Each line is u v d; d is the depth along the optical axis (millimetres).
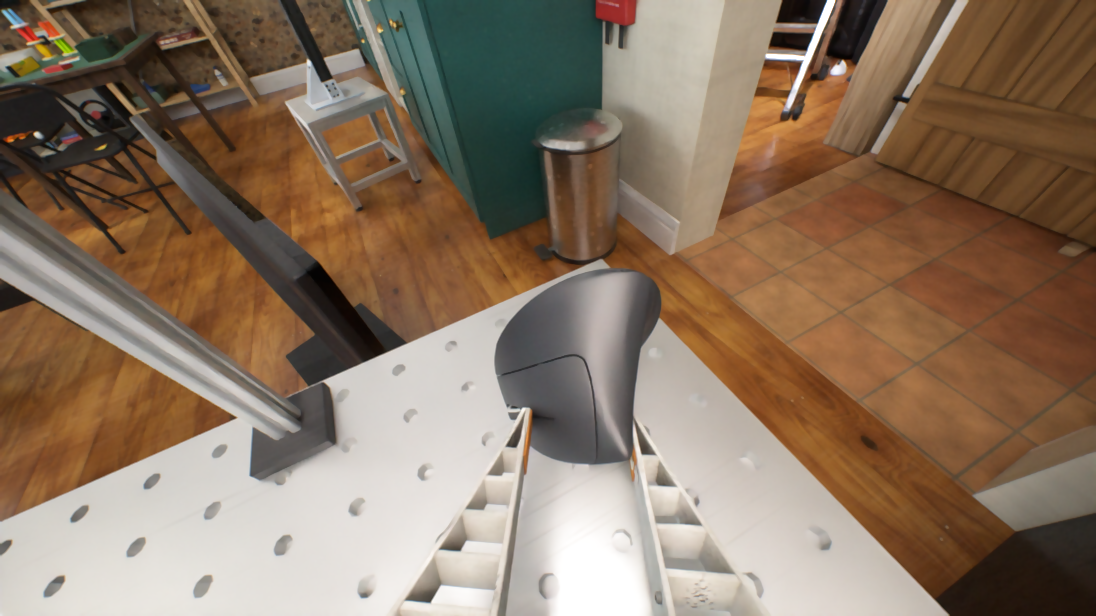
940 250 1326
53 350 1598
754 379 1101
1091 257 1225
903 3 1416
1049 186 1268
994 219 1389
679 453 258
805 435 981
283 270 500
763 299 1286
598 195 1288
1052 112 1189
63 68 1814
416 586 120
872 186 1602
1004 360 1041
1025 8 1168
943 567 777
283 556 248
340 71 3903
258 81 3677
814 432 983
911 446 932
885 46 1511
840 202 1562
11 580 261
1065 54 1137
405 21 1346
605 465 259
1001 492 794
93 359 1528
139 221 2282
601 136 1156
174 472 298
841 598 199
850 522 220
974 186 1433
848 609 196
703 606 126
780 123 2051
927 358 1074
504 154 1466
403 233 1830
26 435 1316
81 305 178
